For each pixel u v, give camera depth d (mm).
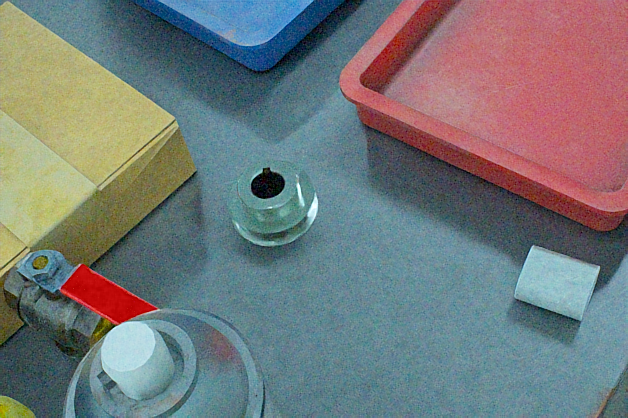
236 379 286
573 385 450
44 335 505
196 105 590
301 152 557
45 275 436
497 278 490
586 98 548
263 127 572
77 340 454
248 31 618
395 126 539
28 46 568
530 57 573
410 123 514
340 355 475
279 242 519
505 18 595
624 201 467
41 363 495
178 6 595
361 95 531
